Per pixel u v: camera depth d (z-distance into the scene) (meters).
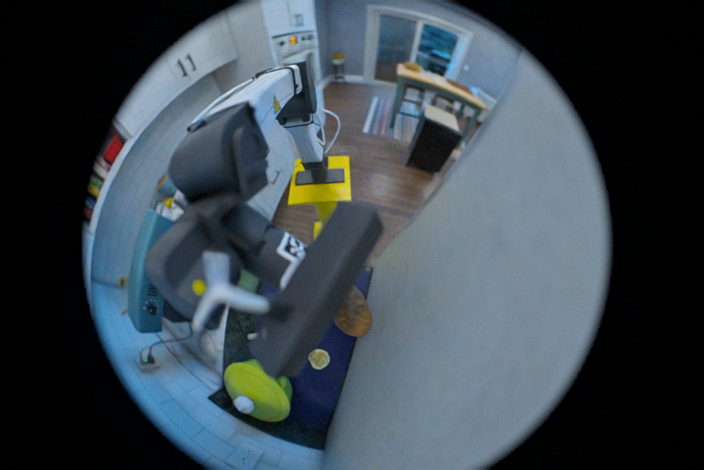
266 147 0.124
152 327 0.174
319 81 1.201
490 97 1.510
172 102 0.316
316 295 0.081
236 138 0.074
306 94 0.195
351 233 0.091
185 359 0.326
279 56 0.527
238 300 0.054
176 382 0.185
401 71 1.072
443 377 0.054
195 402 0.171
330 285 0.082
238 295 0.055
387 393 0.104
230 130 0.070
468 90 1.028
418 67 1.063
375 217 0.098
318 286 0.083
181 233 0.061
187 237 0.063
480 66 0.995
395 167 1.687
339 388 0.359
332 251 0.091
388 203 1.550
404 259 0.192
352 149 1.765
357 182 1.619
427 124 1.079
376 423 0.088
